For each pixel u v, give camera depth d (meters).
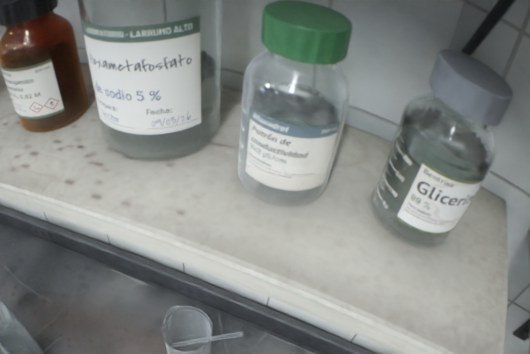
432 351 0.257
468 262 0.287
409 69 0.271
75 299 0.767
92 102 0.367
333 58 0.197
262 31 0.205
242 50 0.330
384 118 0.327
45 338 0.734
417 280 0.279
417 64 0.262
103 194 0.311
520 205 0.315
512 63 0.207
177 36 0.222
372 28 0.254
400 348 0.272
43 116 0.329
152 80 0.250
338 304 0.270
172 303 0.762
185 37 0.225
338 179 0.319
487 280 0.280
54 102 0.320
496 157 0.292
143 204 0.306
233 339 0.732
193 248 0.289
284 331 0.714
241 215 0.301
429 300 0.272
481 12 0.187
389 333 0.264
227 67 0.354
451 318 0.266
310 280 0.278
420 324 0.264
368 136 0.345
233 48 0.331
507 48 0.199
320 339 0.682
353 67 0.297
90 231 0.756
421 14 0.220
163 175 0.319
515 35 0.185
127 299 0.766
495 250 0.293
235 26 0.308
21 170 0.328
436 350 0.256
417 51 0.252
